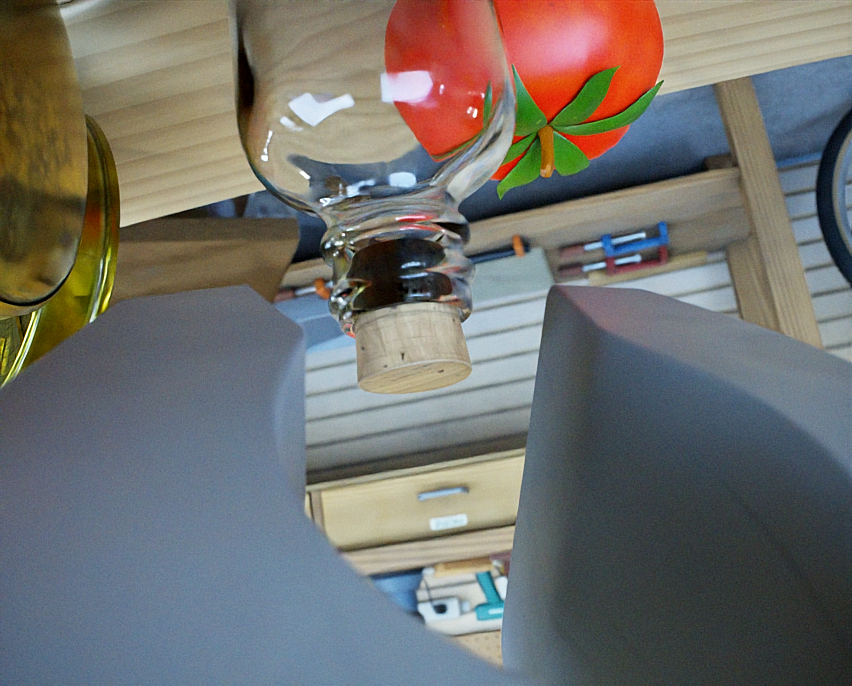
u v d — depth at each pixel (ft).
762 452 0.231
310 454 8.195
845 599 0.195
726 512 0.248
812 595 0.210
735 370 0.253
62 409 0.211
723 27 0.755
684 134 7.097
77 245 0.543
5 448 0.190
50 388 0.226
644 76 0.585
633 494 0.287
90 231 0.614
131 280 4.519
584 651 0.328
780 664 0.223
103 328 0.284
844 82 6.571
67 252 0.521
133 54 0.675
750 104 6.033
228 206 5.972
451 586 7.656
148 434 0.198
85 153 0.564
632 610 0.297
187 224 4.198
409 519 5.949
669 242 7.127
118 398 0.218
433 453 7.938
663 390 0.267
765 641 0.231
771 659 0.228
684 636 0.273
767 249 5.800
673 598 0.276
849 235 6.404
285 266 4.655
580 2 0.544
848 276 6.336
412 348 0.371
